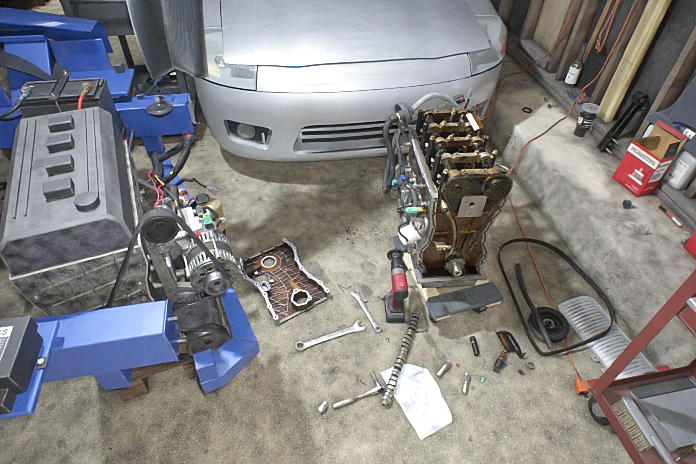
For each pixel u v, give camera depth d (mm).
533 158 2505
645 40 2244
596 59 2689
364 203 2417
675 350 1716
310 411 1606
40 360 848
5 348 794
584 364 1771
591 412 1616
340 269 2082
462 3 2441
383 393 1662
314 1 2263
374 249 2178
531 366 1758
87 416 1570
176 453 1493
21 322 833
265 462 1481
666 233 2044
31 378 832
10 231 904
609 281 2002
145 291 1132
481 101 2401
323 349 1784
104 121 1221
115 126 1274
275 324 1852
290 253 2135
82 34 1752
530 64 3122
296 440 1534
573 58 2829
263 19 2178
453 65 2174
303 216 2330
